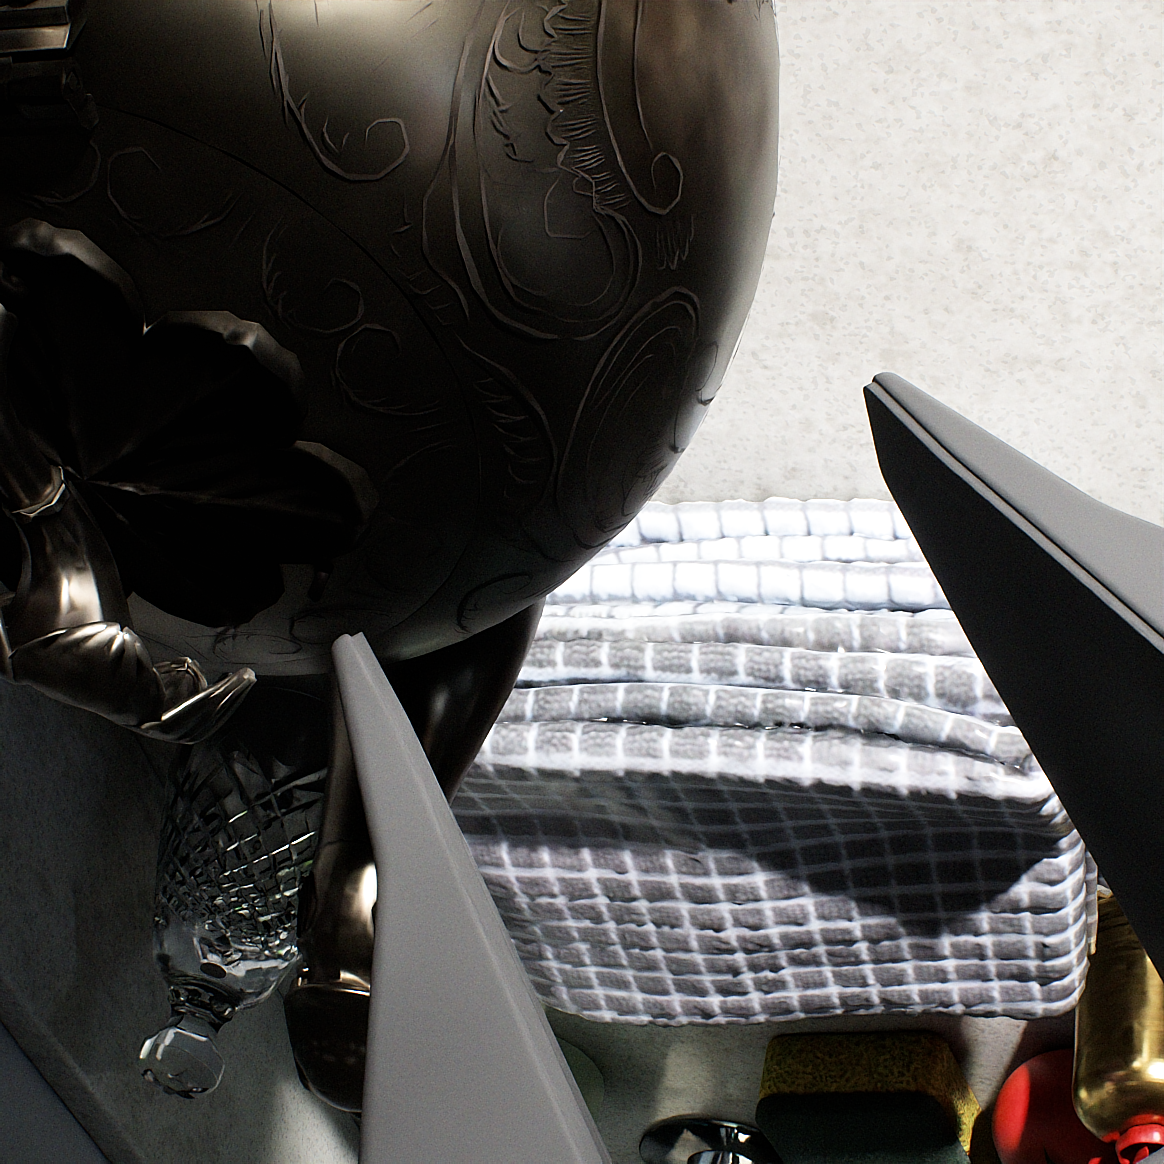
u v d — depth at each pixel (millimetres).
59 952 607
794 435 494
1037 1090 658
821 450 496
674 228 226
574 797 506
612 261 220
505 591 252
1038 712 184
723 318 243
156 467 224
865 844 509
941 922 529
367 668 174
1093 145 414
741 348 476
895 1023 694
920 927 532
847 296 458
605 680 495
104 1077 634
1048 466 485
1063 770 185
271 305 210
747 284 250
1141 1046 578
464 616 254
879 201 436
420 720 326
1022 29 396
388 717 169
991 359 463
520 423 226
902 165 428
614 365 227
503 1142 137
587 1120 150
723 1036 724
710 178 231
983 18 396
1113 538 163
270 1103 757
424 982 148
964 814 476
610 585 507
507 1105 139
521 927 561
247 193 203
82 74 198
